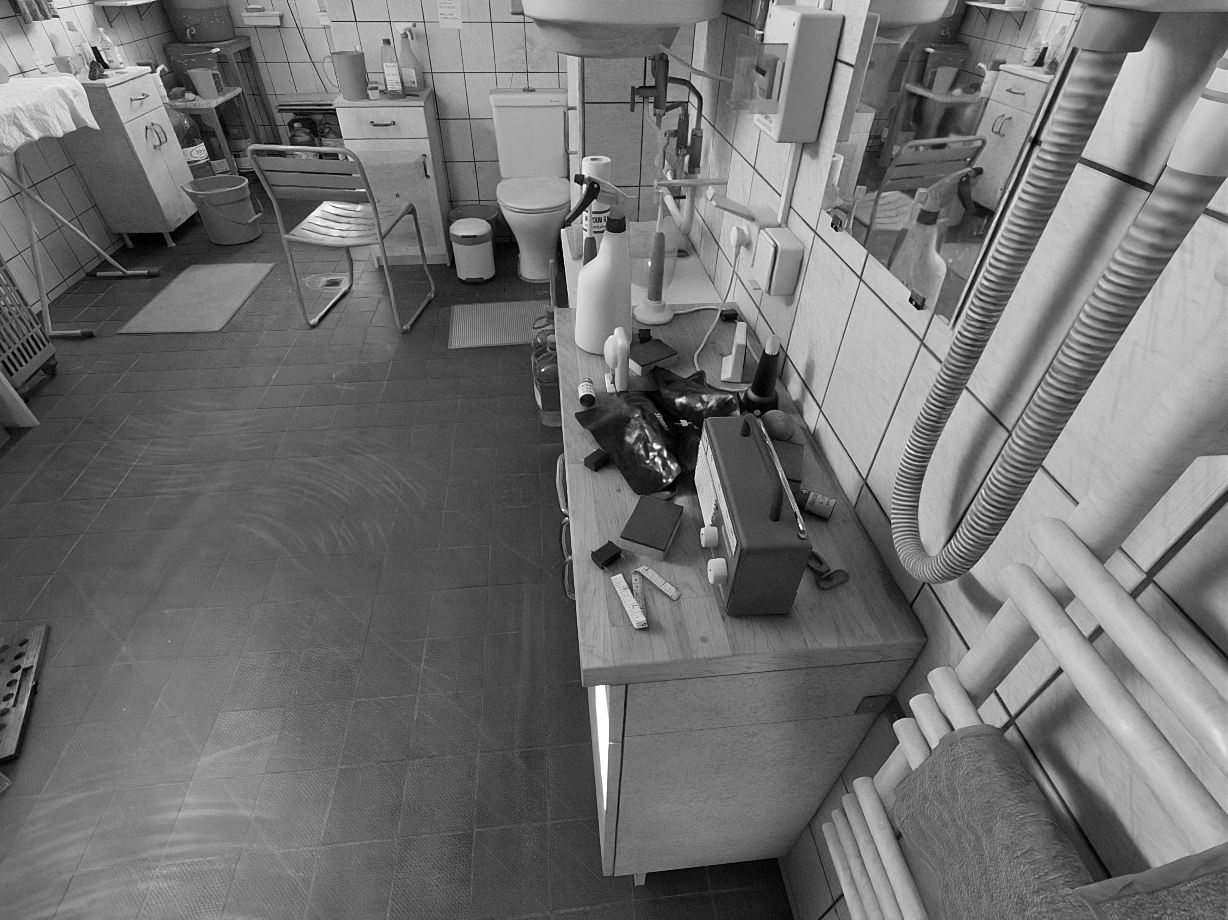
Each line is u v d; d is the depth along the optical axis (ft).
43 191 9.639
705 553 2.445
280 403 7.694
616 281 3.325
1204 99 0.940
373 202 7.811
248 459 6.880
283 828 4.064
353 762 4.391
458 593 5.523
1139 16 1.139
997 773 1.413
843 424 2.722
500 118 9.799
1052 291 1.563
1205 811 0.973
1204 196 0.990
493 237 10.945
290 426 7.345
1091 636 1.509
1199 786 1.000
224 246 11.454
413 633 5.204
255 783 4.276
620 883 3.853
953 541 1.620
